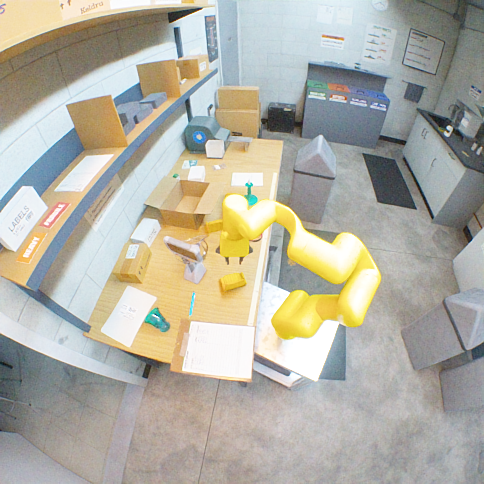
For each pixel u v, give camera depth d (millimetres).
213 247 1203
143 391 1519
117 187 1081
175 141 1621
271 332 1072
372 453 1218
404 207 2649
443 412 1305
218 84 2270
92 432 1285
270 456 1268
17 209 469
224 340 922
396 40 2304
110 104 618
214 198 1212
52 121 612
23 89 444
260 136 2732
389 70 2714
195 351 893
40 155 604
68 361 808
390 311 1871
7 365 1423
